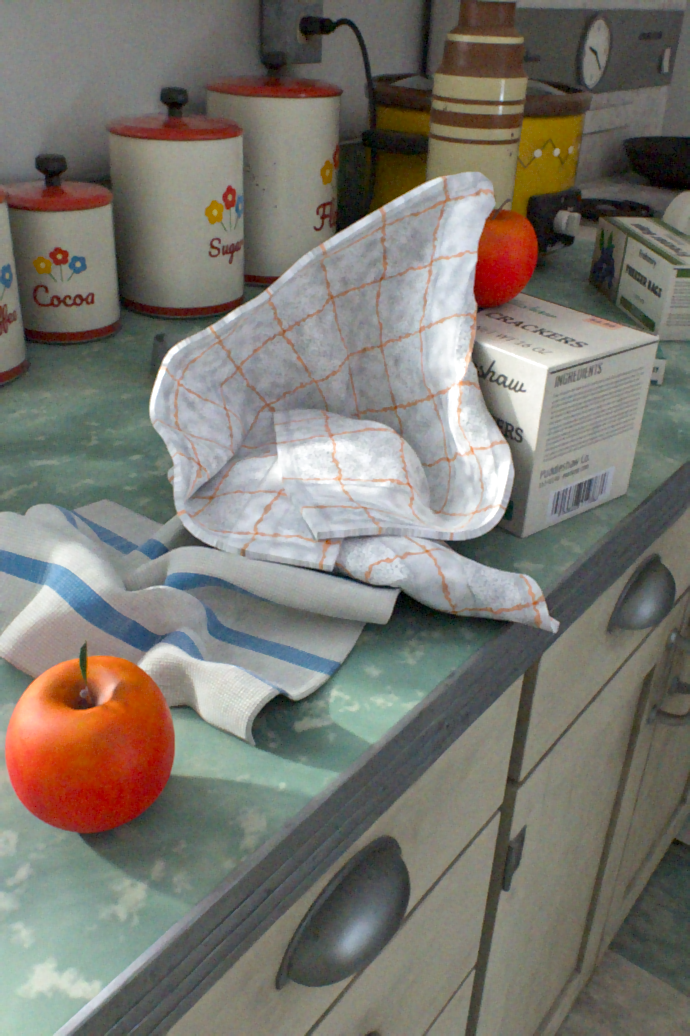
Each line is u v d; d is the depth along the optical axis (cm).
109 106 93.8
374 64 123.4
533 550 54.6
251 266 98.4
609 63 156.2
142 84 96.0
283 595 45.0
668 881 148.1
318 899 46.7
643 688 93.8
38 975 30.4
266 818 36.3
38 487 58.8
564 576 52.1
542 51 139.4
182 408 56.2
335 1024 54.4
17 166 88.1
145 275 87.1
